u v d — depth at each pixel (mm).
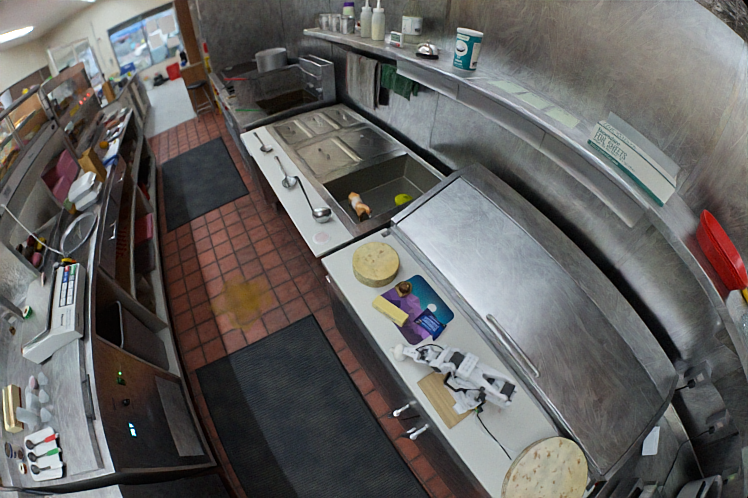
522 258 795
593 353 596
